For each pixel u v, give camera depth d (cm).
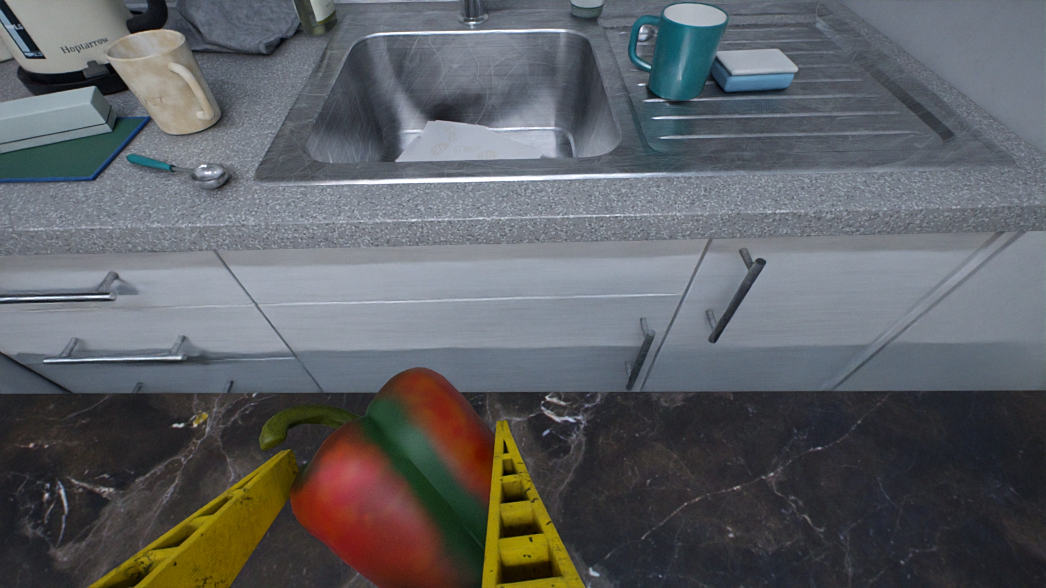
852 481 41.4
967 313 67.1
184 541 12.1
